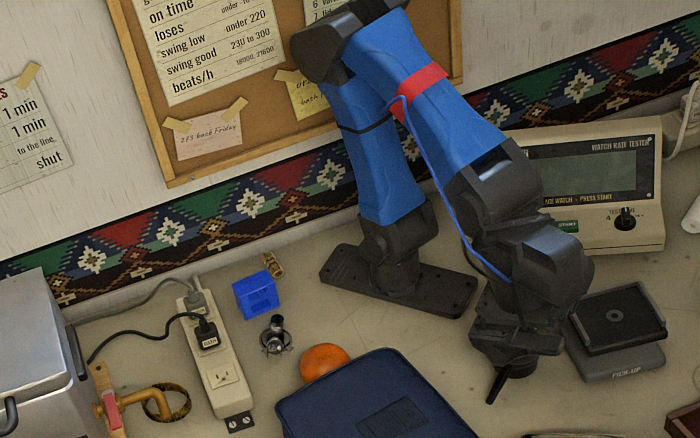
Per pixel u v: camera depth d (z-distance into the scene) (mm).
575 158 1324
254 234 1487
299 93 1308
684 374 1208
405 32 1076
